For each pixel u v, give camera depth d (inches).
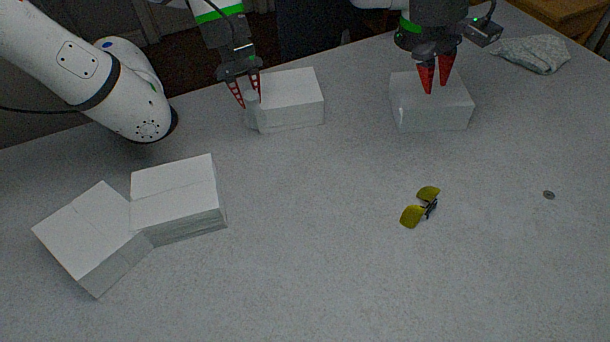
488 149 35.54
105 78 24.93
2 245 31.07
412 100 35.85
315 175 34.41
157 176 31.19
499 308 26.12
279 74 39.61
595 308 25.84
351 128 38.13
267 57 100.88
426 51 25.53
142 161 36.44
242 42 27.11
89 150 37.71
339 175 34.29
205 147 37.29
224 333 25.83
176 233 29.65
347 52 46.79
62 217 28.79
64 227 28.15
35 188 34.84
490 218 30.74
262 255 29.48
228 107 41.04
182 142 37.88
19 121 60.67
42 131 63.64
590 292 26.55
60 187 34.79
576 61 43.64
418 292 27.08
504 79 42.10
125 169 35.87
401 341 25.01
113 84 25.31
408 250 29.22
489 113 38.68
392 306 26.52
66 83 23.65
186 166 31.80
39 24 21.51
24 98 58.42
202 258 29.53
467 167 34.26
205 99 42.08
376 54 46.25
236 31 28.57
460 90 36.52
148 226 27.94
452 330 25.32
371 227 30.67
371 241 29.86
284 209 32.16
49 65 22.52
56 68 22.81
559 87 40.83
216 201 29.18
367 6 42.51
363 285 27.58
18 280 29.00
